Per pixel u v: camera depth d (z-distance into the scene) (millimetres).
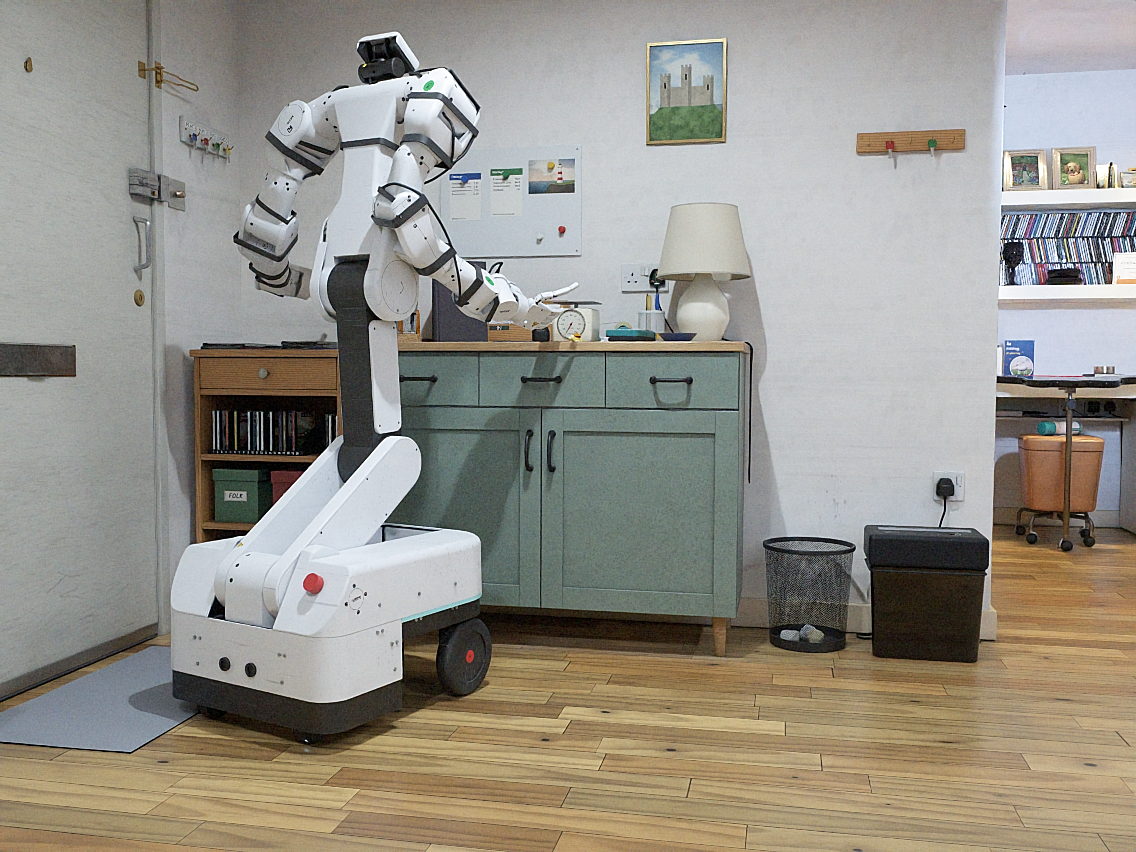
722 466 2742
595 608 2833
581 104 3182
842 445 3076
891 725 2277
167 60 3017
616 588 2826
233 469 3144
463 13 3242
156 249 2955
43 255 2527
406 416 2916
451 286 2450
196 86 3080
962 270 2982
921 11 2967
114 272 2795
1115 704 2430
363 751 2105
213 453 3121
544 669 2694
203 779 1957
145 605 2955
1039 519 5316
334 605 2075
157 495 2995
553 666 2722
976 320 2981
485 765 2033
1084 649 2917
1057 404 5283
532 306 2634
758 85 3071
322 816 1796
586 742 2163
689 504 2773
